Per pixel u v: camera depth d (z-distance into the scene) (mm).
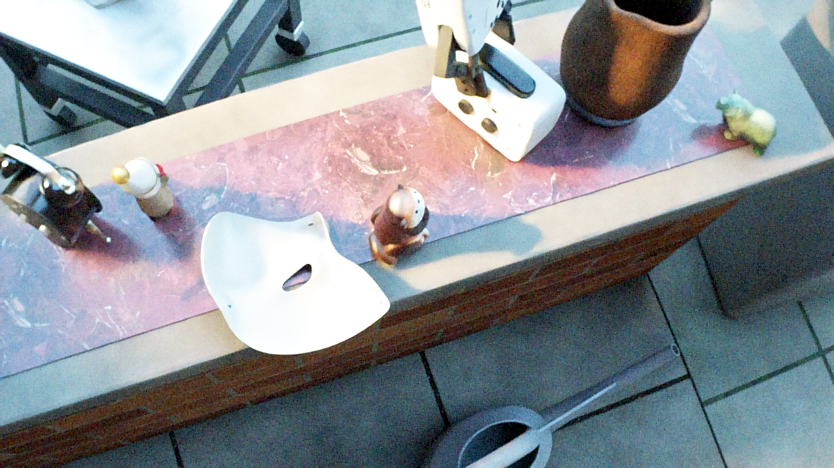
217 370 865
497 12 609
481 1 567
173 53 1000
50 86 1160
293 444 1206
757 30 807
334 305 687
